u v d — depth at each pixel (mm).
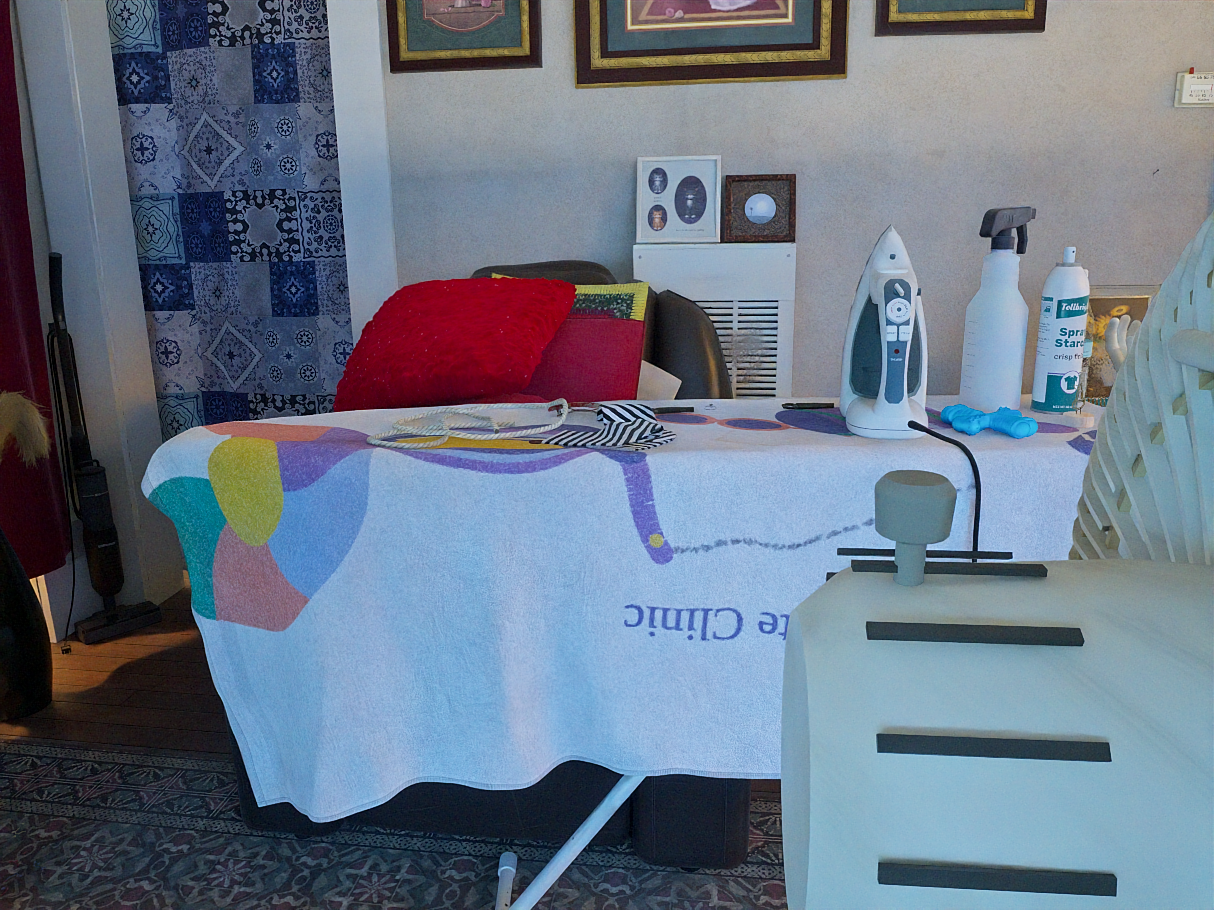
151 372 2872
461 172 2413
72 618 2721
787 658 284
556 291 1756
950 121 2217
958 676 210
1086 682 205
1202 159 2158
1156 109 2145
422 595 1161
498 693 1162
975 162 2232
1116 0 2099
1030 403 1409
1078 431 1221
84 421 2685
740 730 1196
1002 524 1124
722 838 1571
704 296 2279
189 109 2702
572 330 1797
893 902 200
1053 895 193
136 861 1713
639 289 1880
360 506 1139
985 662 212
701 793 1550
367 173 2427
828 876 211
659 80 2254
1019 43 2152
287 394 2847
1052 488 1114
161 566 2933
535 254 2440
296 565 1177
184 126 2733
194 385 2928
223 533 1217
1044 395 1330
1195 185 2175
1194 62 2108
